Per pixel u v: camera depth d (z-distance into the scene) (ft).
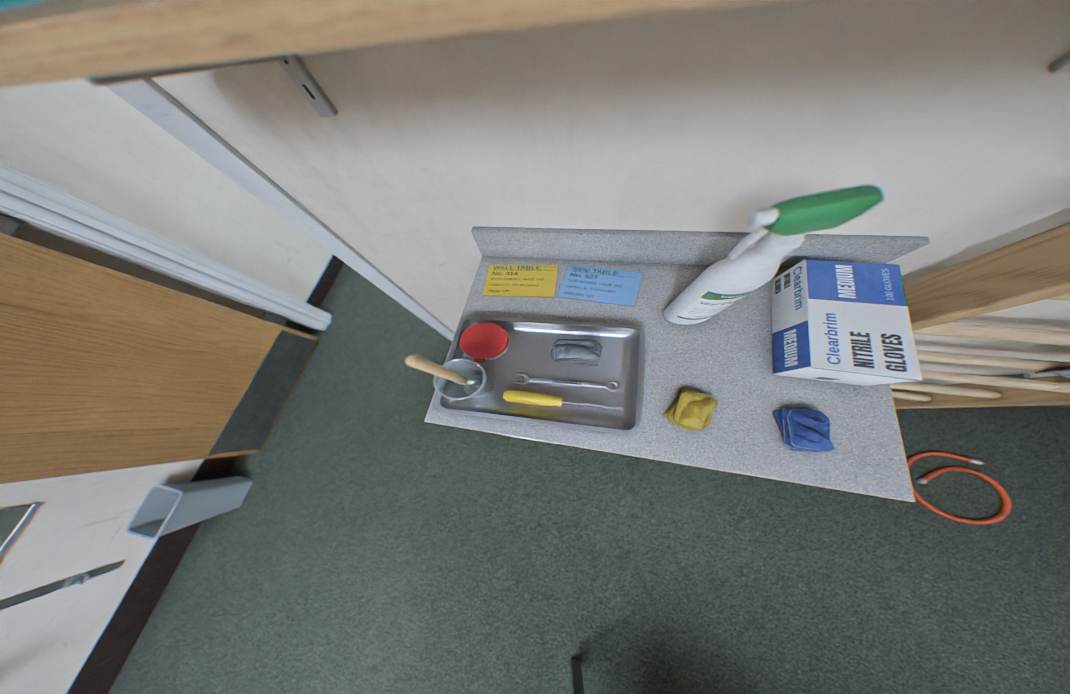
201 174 3.627
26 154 2.506
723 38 0.724
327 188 1.499
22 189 2.296
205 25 0.394
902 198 1.085
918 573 3.088
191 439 3.725
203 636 3.792
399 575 3.747
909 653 2.880
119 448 3.113
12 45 0.459
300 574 3.913
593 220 1.448
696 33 0.722
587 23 0.733
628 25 0.726
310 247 5.247
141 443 3.274
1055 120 0.790
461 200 1.443
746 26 0.698
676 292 1.584
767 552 3.326
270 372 4.562
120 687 3.702
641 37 0.745
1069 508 3.118
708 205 1.250
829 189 1.092
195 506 3.758
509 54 0.821
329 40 0.390
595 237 1.514
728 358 1.411
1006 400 2.620
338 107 1.052
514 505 3.872
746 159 1.024
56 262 2.525
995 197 1.029
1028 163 0.905
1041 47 0.662
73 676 3.380
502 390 1.495
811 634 3.025
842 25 0.673
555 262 1.773
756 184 1.116
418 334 5.117
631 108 0.914
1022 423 3.454
